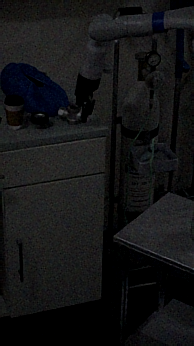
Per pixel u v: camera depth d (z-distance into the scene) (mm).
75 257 2701
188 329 2436
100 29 2269
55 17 2724
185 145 3213
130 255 2233
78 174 2533
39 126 2486
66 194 2555
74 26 2768
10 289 2668
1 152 2392
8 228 2538
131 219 2947
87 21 2776
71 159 2495
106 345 2722
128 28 2259
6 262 2629
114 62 2750
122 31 2269
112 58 2888
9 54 2730
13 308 2715
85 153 2503
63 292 2761
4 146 2387
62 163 2490
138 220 2318
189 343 2376
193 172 3185
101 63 2366
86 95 2418
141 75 2703
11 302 2698
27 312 2747
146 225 2294
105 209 3227
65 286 2751
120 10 2731
